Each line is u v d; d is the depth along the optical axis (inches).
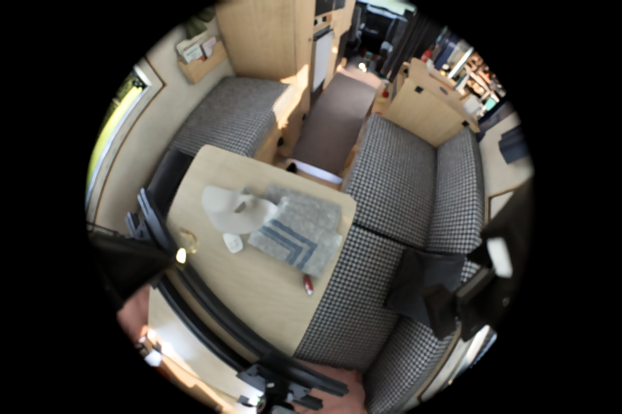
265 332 12.63
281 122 35.15
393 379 12.76
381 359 18.20
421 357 11.97
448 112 19.84
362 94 66.57
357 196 25.80
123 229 18.85
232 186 15.59
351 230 24.67
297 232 14.45
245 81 31.08
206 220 14.69
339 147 58.52
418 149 28.91
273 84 30.79
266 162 39.54
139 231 11.28
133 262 3.19
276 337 12.57
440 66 37.29
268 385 8.37
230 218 12.79
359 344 20.49
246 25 17.97
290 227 14.51
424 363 10.80
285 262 14.02
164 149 25.82
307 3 14.78
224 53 24.05
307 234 14.45
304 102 49.14
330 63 51.94
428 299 4.04
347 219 15.48
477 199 15.55
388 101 37.20
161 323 11.16
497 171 13.58
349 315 21.72
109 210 14.43
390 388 11.67
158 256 4.17
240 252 14.28
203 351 11.12
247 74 34.48
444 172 24.83
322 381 9.91
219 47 21.36
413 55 45.97
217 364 10.85
